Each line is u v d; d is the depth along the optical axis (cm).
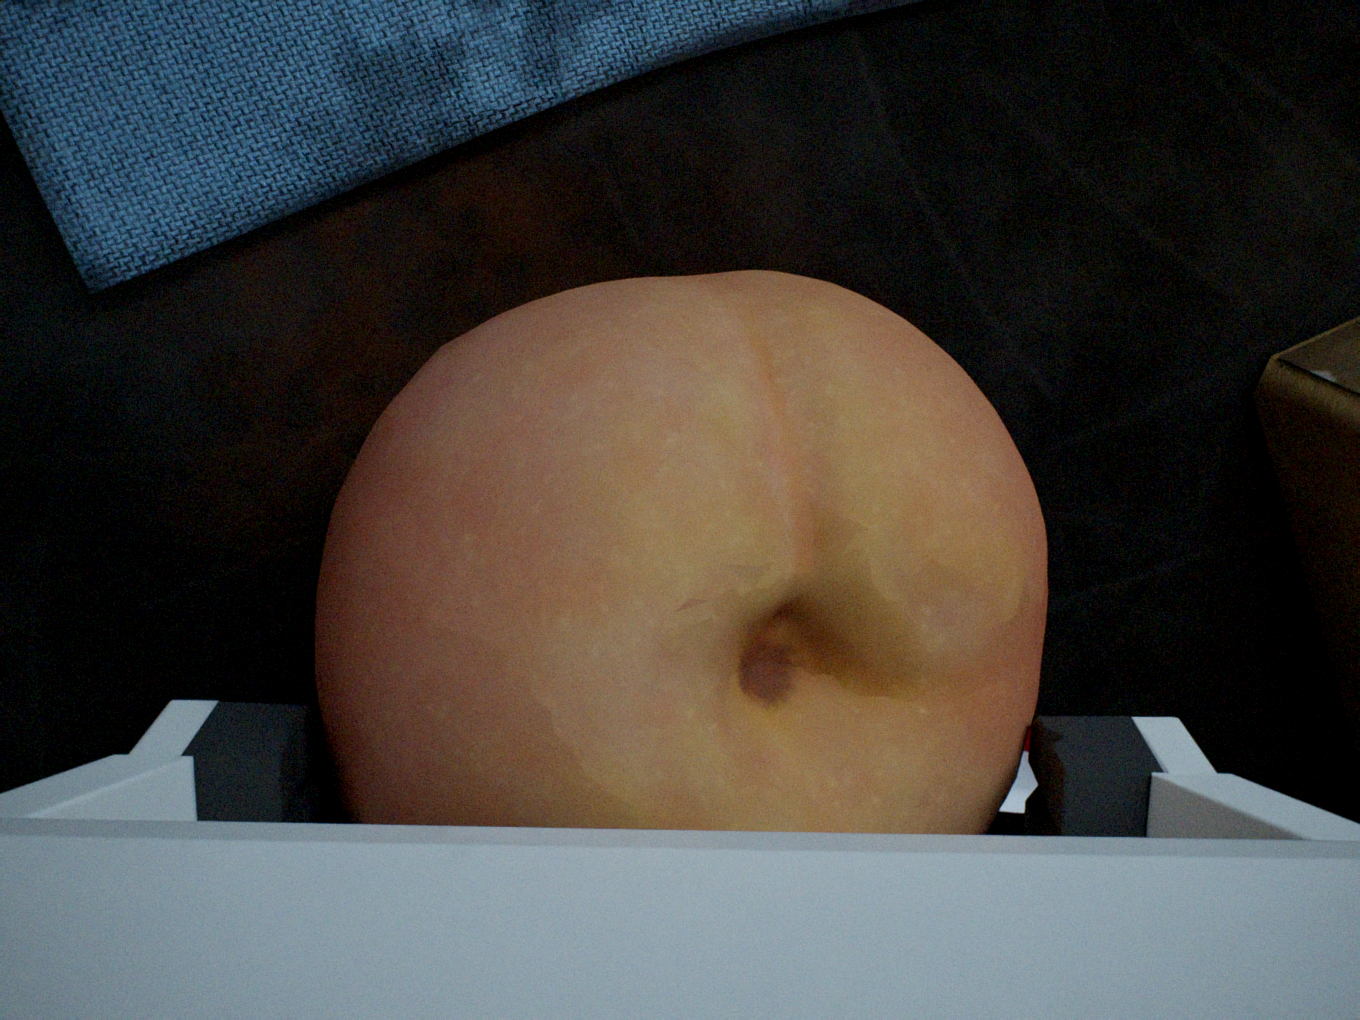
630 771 15.5
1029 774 23.6
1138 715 25.5
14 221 20.8
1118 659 25.1
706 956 11.7
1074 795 17.0
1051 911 12.3
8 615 22.2
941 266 23.0
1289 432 23.4
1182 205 23.3
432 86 20.7
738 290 18.1
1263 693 25.7
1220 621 25.3
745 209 22.3
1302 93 23.2
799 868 12.9
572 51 21.0
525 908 12.3
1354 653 24.5
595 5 20.9
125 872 12.7
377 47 20.4
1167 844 13.5
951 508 16.6
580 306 17.7
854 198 22.5
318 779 23.5
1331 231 23.8
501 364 17.1
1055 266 23.3
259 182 20.8
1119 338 23.7
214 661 22.8
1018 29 22.3
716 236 22.4
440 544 16.2
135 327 21.4
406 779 16.3
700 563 15.7
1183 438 24.3
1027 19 22.3
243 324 21.7
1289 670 25.7
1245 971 11.6
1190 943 11.9
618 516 15.6
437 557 16.2
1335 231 23.8
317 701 23.2
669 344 16.8
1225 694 25.6
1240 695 25.7
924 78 22.3
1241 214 23.5
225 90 20.3
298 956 11.6
